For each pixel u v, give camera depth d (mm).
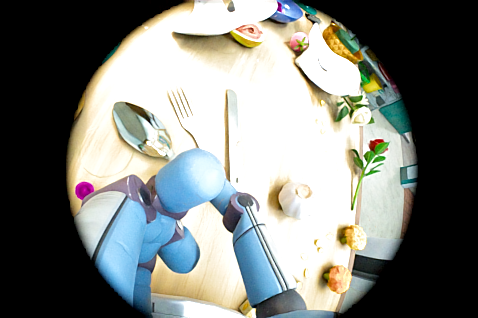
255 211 80
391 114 2307
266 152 219
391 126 2524
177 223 75
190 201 52
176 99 182
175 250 72
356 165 303
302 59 282
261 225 73
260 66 246
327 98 304
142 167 155
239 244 67
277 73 258
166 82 180
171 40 192
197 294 153
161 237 60
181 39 198
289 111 251
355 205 280
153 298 86
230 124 196
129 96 160
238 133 199
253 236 66
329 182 260
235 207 78
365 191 1739
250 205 82
